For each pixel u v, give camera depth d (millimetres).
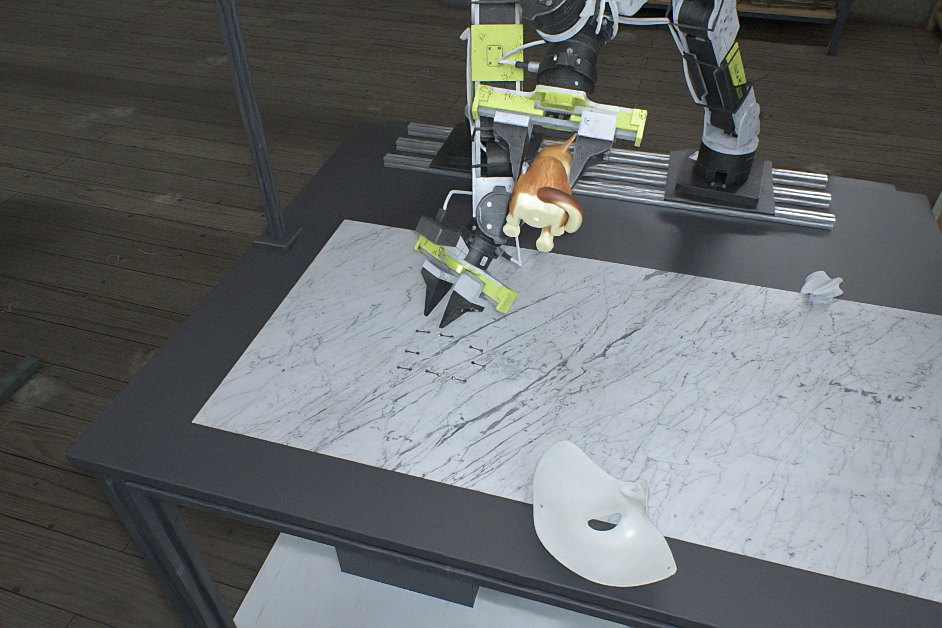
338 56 4058
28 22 4528
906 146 3198
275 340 990
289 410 891
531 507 783
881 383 920
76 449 848
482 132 940
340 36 4302
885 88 3677
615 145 3222
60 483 1838
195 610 1099
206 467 826
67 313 2353
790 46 4133
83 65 3979
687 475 813
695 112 3476
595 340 986
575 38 742
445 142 1380
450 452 840
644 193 1243
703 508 779
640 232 1187
